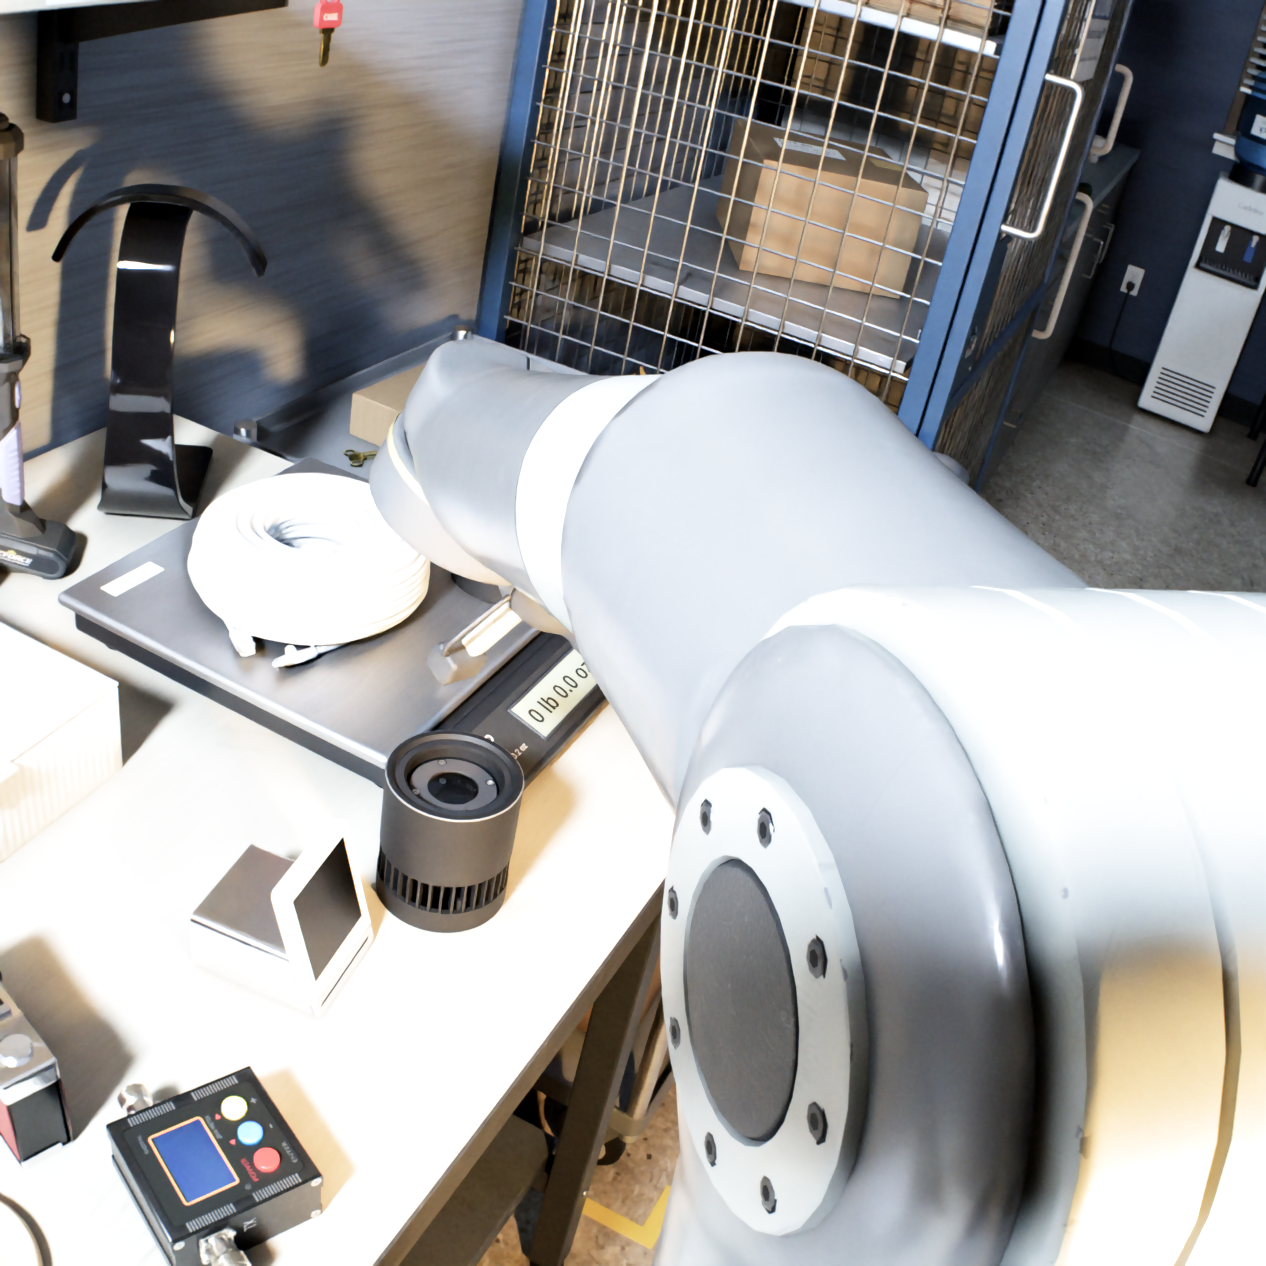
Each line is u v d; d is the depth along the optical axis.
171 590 0.884
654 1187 1.601
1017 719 0.126
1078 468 4.038
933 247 2.106
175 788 0.778
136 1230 0.529
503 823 0.694
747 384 0.249
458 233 1.647
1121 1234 0.115
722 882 0.160
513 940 0.728
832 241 1.727
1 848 0.691
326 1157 0.584
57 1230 0.519
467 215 1.649
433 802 0.698
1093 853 0.118
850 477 0.214
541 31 1.526
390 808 0.692
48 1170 0.543
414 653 0.875
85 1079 0.590
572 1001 0.699
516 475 0.334
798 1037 0.139
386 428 1.363
